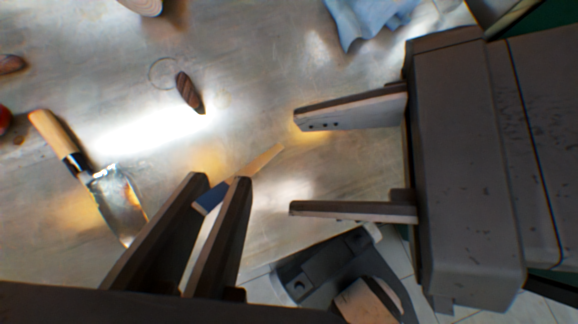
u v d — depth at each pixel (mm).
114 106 339
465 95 75
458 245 67
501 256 62
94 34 360
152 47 356
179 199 84
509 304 66
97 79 347
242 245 91
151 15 361
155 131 333
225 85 345
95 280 298
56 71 349
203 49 356
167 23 364
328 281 978
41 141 330
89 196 316
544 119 67
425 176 75
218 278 60
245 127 333
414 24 363
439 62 81
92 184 307
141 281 59
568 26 70
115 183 314
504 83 73
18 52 355
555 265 62
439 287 72
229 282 72
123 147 328
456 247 67
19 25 363
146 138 331
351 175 321
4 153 327
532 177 65
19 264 301
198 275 59
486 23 368
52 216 312
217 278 60
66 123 335
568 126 64
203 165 324
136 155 326
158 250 66
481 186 68
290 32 361
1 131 314
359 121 120
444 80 79
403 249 1162
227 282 68
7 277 298
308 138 331
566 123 65
